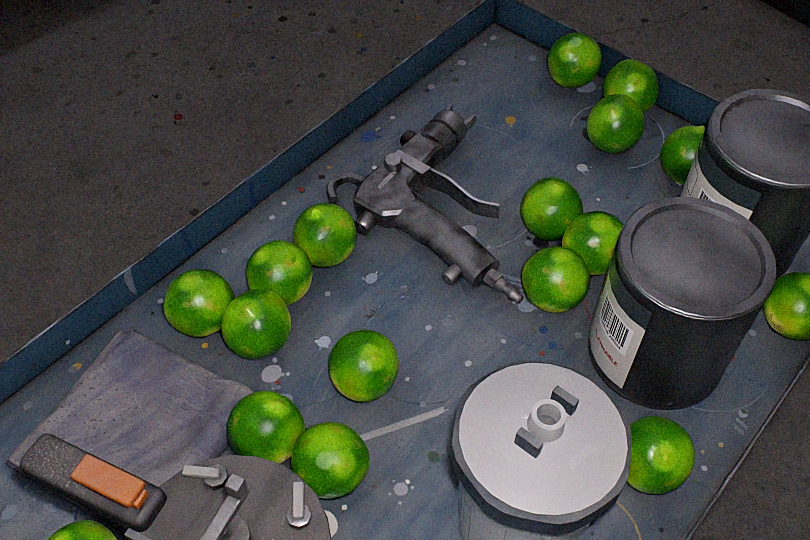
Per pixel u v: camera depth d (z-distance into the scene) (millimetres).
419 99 909
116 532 629
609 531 634
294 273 715
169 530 492
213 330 705
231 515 462
